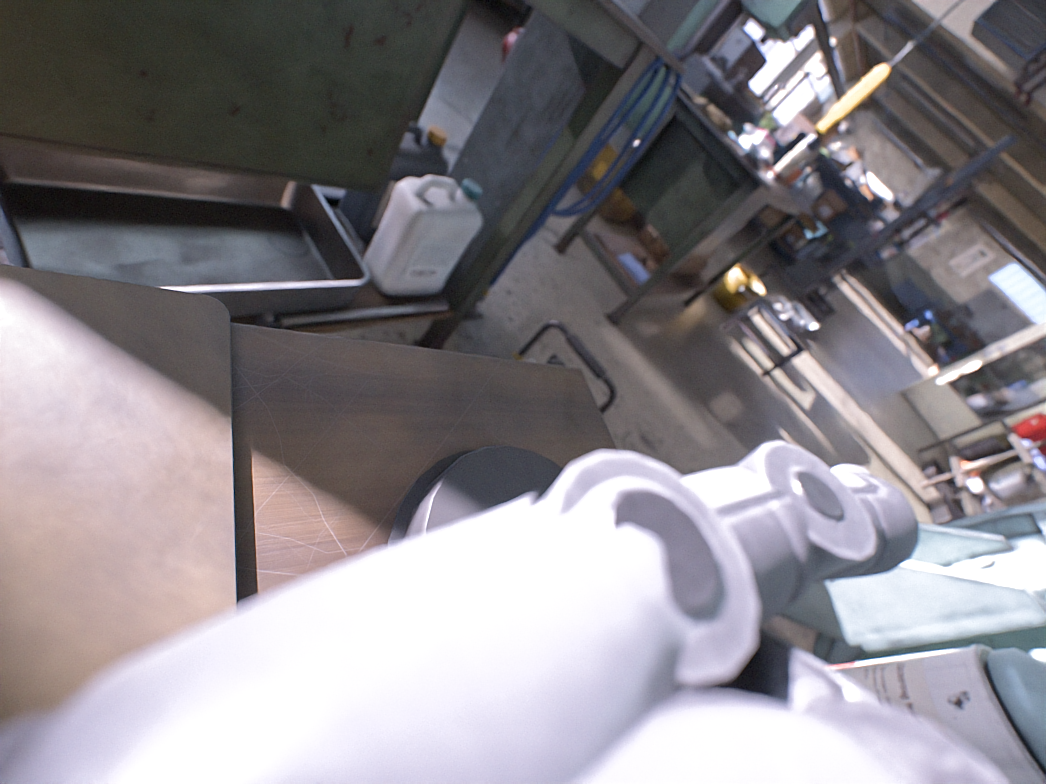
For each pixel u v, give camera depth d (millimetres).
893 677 392
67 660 86
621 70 747
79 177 740
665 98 4999
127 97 453
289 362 153
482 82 3029
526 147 1059
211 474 118
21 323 112
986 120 7994
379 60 562
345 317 906
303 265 937
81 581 93
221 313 145
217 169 563
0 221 566
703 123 1656
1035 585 460
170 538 105
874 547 64
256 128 548
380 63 565
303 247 966
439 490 140
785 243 5701
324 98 563
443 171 1044
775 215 5688
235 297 732
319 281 937
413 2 527
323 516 131
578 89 946
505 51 1095
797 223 6214
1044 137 7162
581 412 234
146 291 135
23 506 94
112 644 91
